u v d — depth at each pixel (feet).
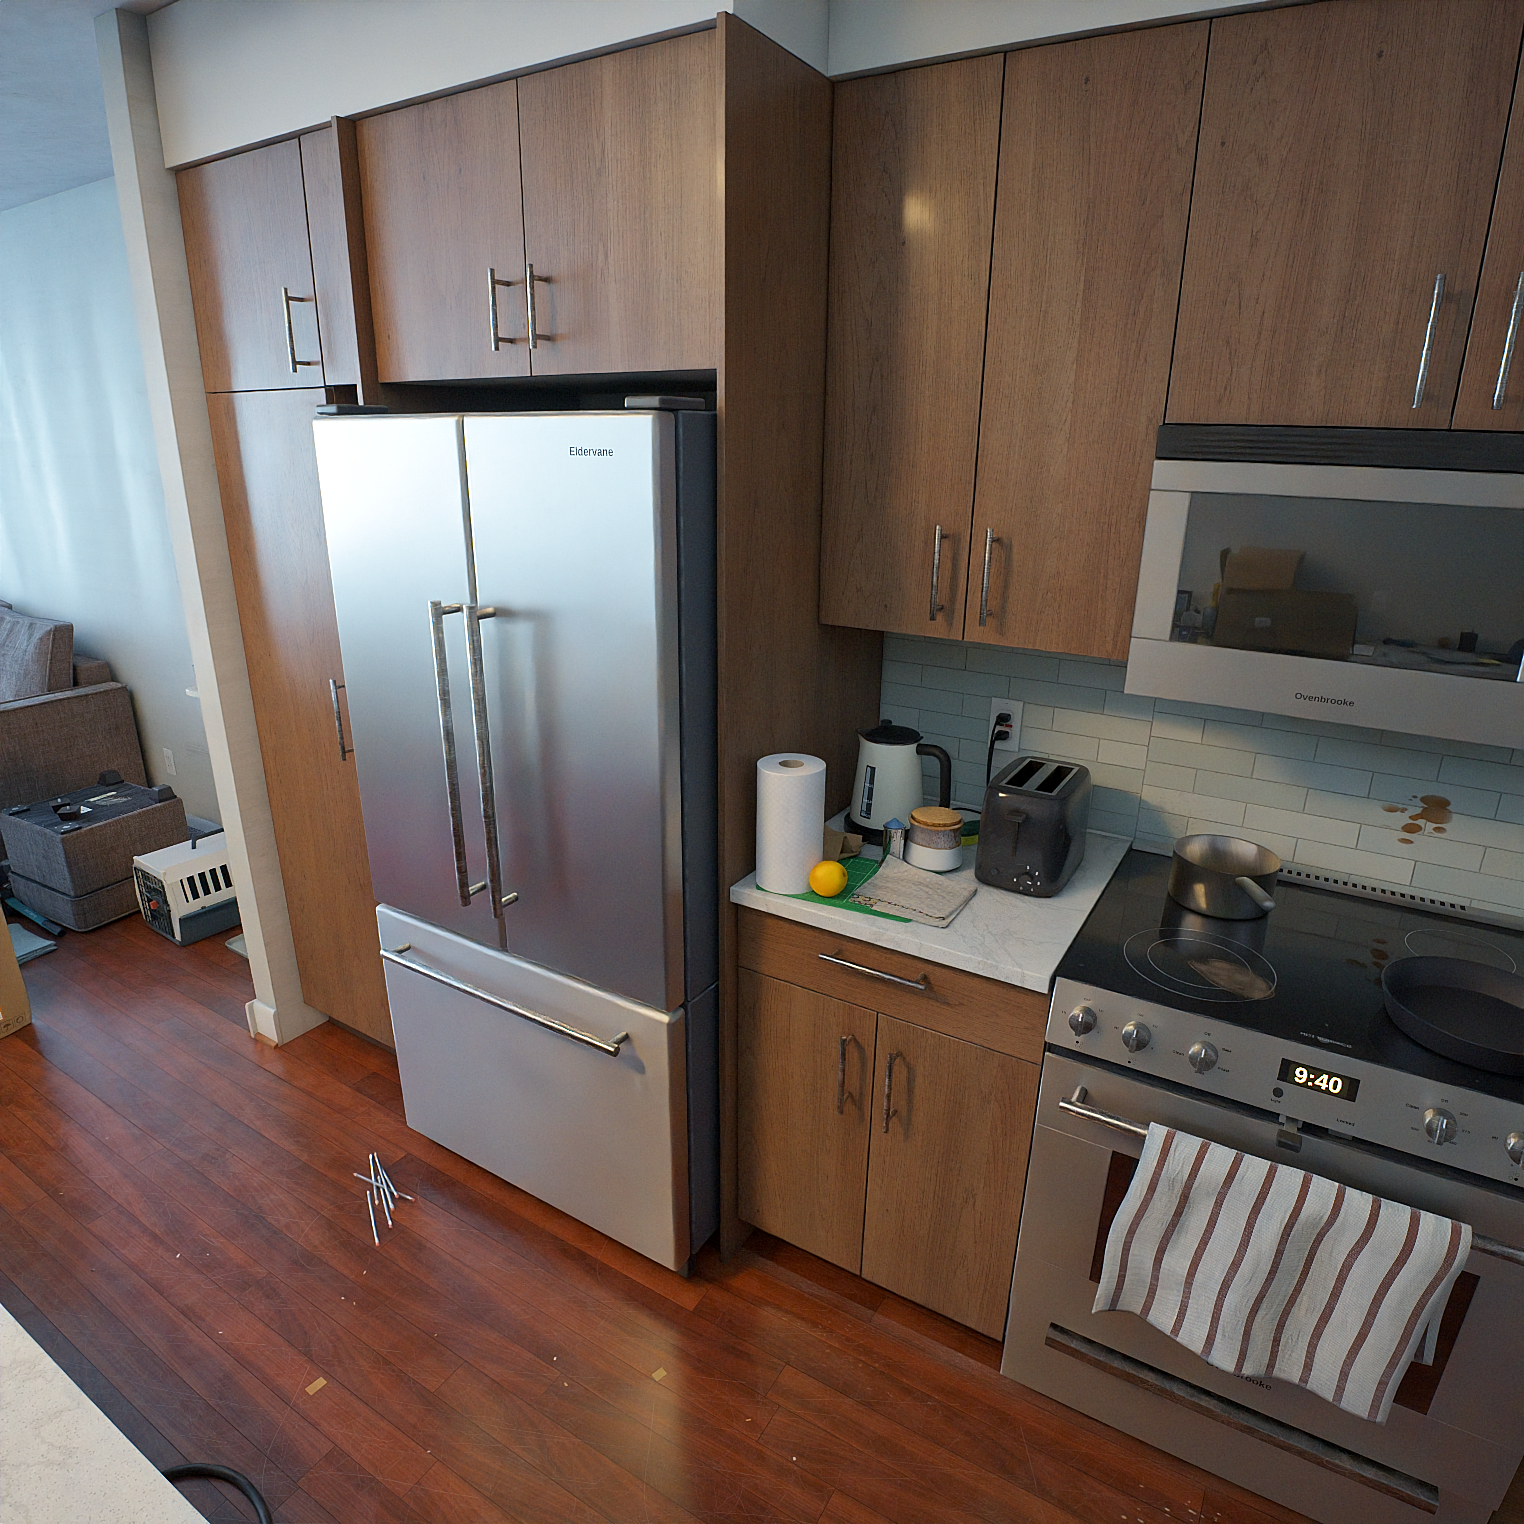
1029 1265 5.352
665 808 5.256
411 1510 5.081
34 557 14.095
